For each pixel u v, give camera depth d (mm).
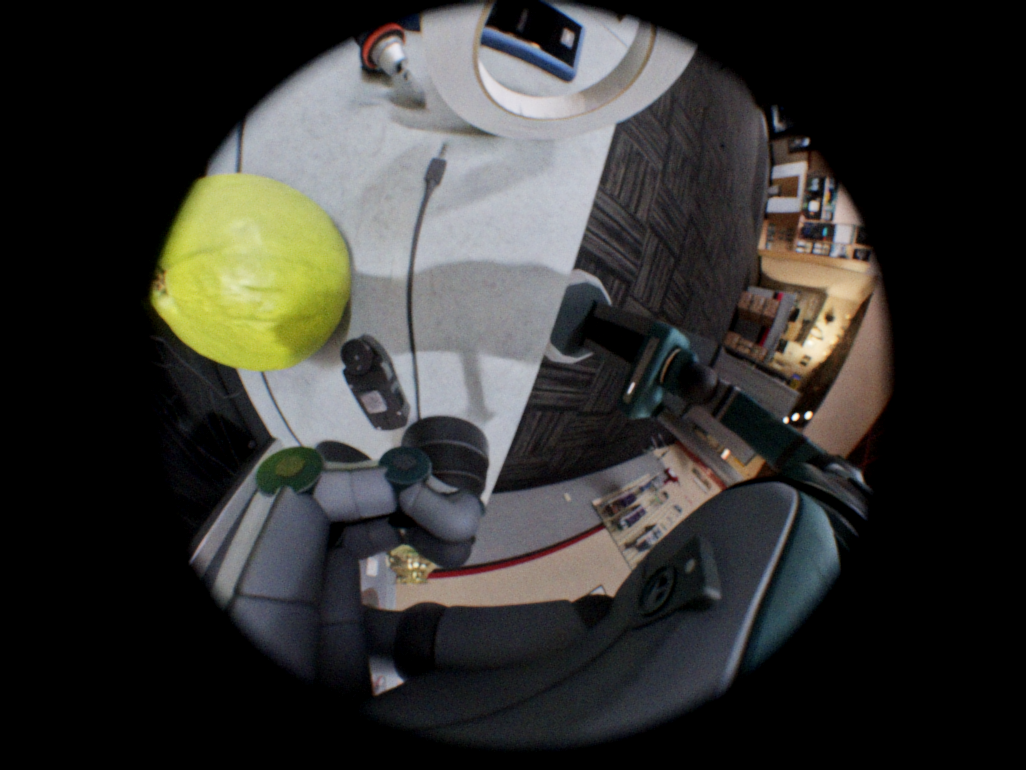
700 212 861
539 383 1335
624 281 1099
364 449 147
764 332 1790
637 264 1049
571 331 896
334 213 50
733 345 2304
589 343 892
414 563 253
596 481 2398
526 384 167
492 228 93
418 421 147
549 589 953
